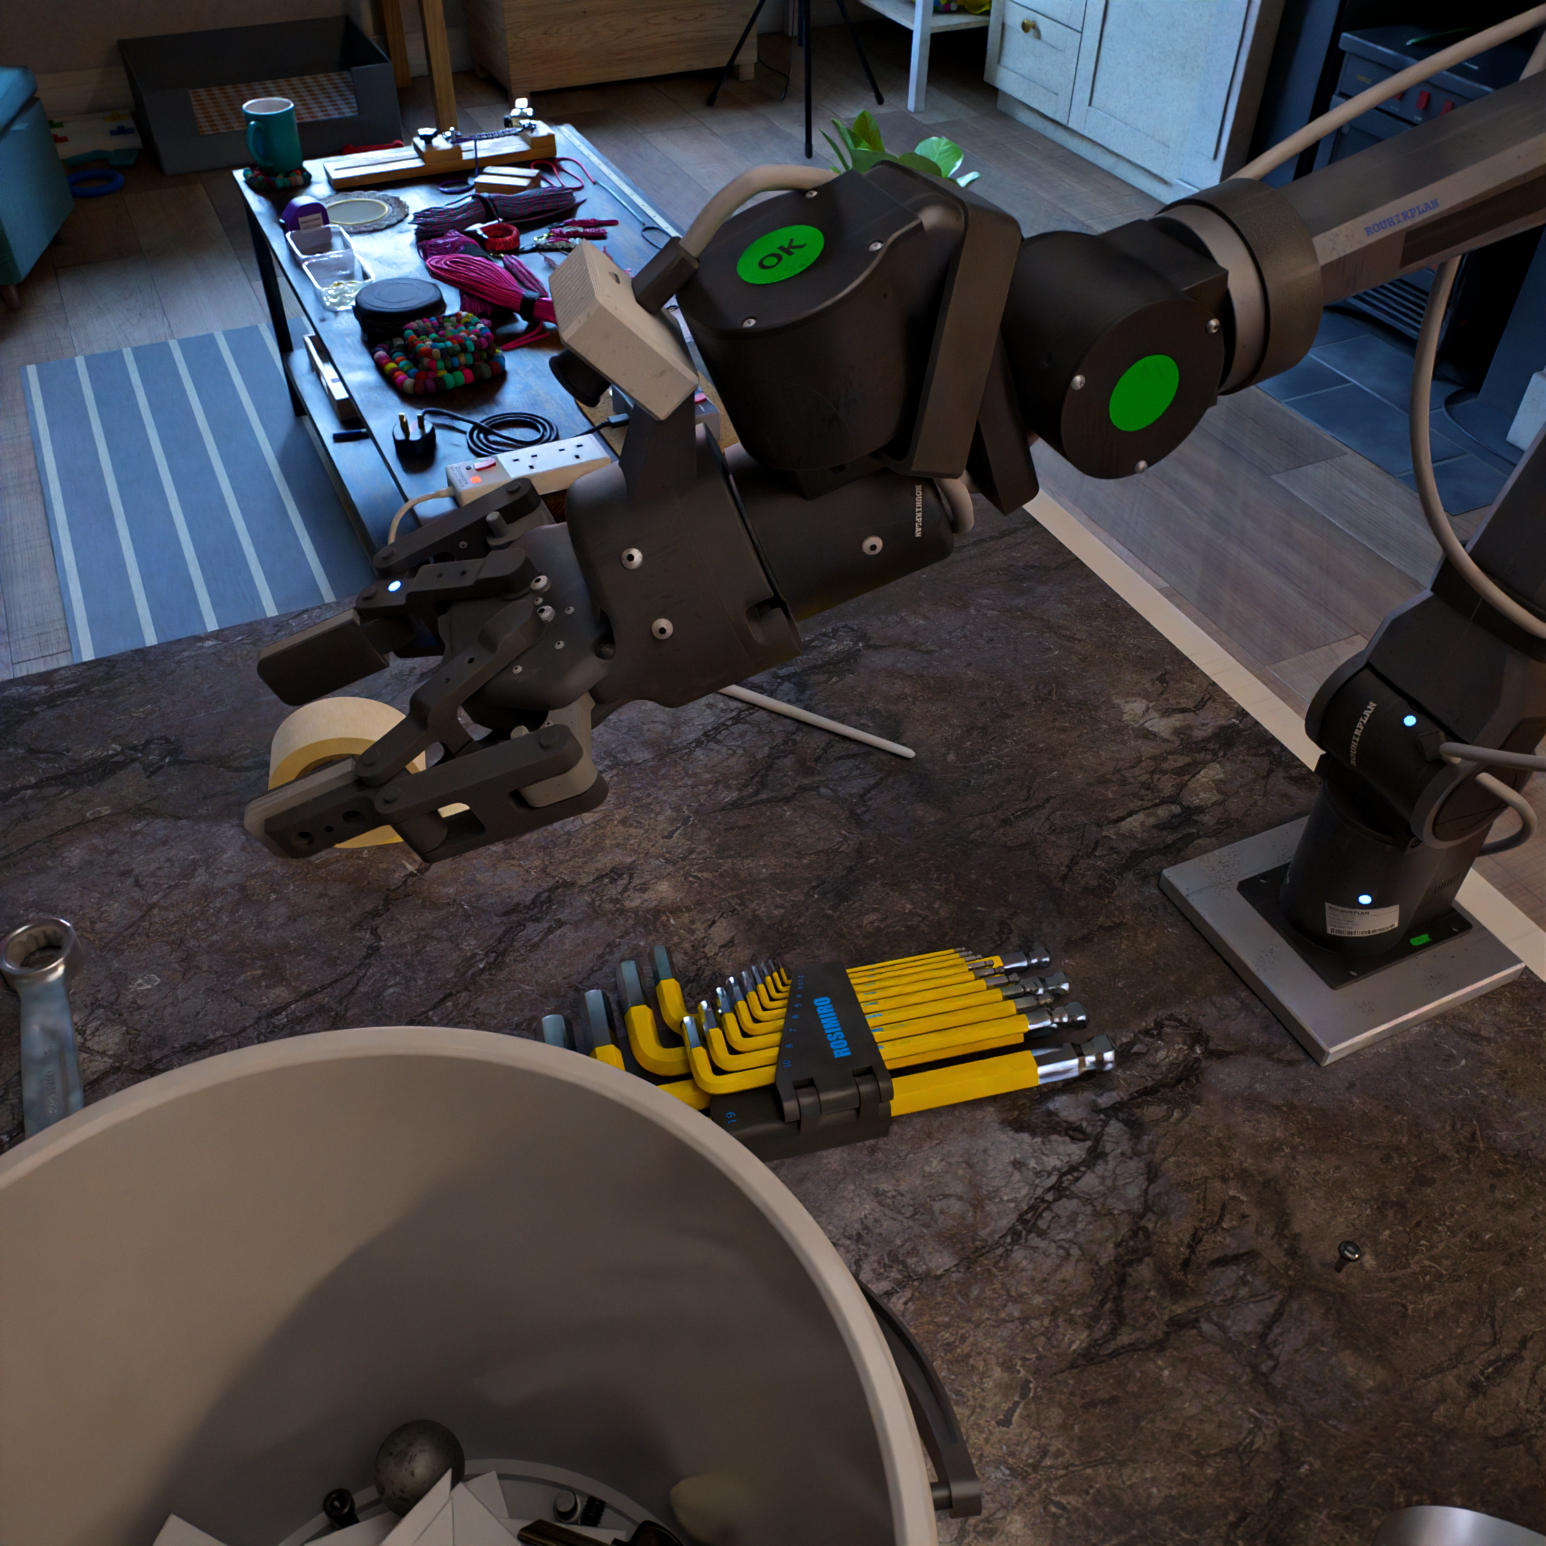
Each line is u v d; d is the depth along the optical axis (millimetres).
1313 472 2533
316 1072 391
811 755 844
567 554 426
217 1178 402
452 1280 459
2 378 2716
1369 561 2324
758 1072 633
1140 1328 584
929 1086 646
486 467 1582
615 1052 660
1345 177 421
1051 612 956
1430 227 413
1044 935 742
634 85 4094
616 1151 394
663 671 395
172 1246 407
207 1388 445
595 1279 441
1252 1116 661
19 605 2174
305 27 3853
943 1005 666
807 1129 628
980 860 782
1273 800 822
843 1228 615
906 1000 669
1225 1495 536
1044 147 3762
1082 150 3706
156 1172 389
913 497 386
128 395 2665
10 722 855
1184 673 909
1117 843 793
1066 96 3619
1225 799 822
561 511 1602
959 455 375
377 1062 392
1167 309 377
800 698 884
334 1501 503
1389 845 658
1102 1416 557
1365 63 2693
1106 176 3610
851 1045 643
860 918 749
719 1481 457
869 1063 635
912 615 951
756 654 400
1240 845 774
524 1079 390
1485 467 2549
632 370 350
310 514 2370
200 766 828
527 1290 458
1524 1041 696
